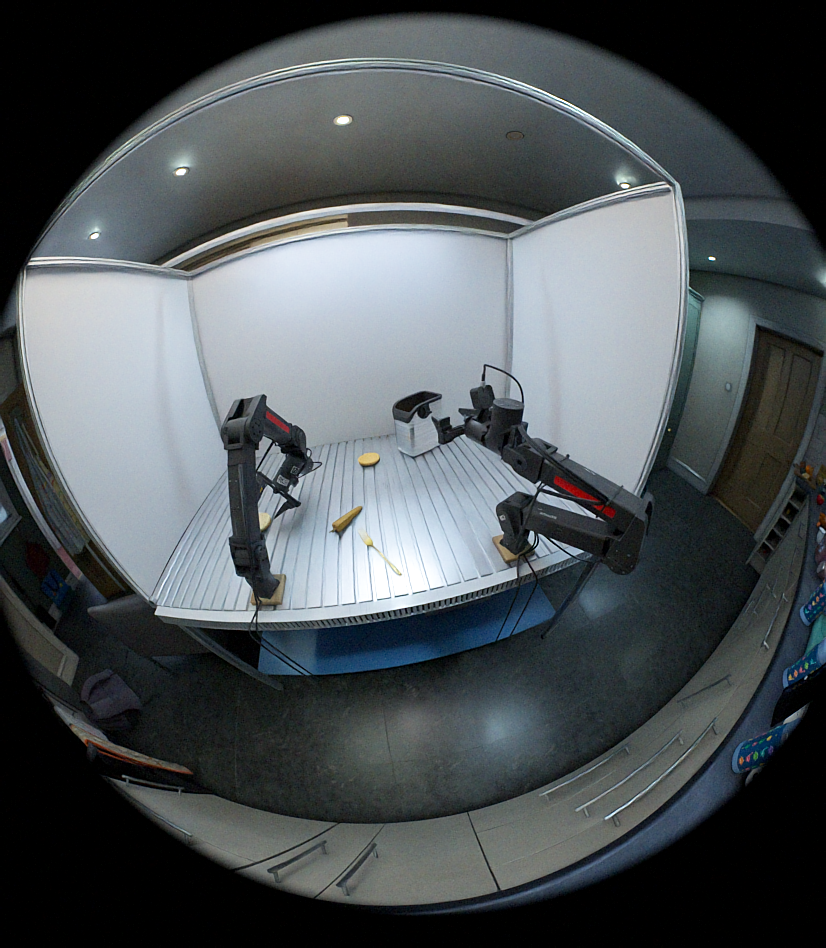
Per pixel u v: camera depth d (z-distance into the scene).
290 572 0.550
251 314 0.793
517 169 0.802
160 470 0.559
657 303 0.389
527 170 0.792
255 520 0.460
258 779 0.379
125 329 0.342
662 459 2.304
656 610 1.043
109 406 0.330
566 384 0.829
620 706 0.651
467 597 0.527
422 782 0.515
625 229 0.365
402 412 0.956
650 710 0.559
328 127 0.400
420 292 0.932
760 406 1.090
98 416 0.290
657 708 0.549
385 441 1.163
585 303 0.626
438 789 0.482
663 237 0.279
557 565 0.561
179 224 0.629
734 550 1.151
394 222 1.280
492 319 1.054
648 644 0.882
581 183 0.776
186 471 0.706
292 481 0.708
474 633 0.989
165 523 0.546
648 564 1.354
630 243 0.377
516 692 0.869
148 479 0.495
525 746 0.621
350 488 0.857
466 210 0.626
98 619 0.349
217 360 0.834
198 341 0.749
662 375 0.446
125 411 0.398
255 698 0.766
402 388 1.131
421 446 1.023
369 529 0.687
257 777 0.387
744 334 1.001
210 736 0.479
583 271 0.579
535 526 0.485
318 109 0.269
